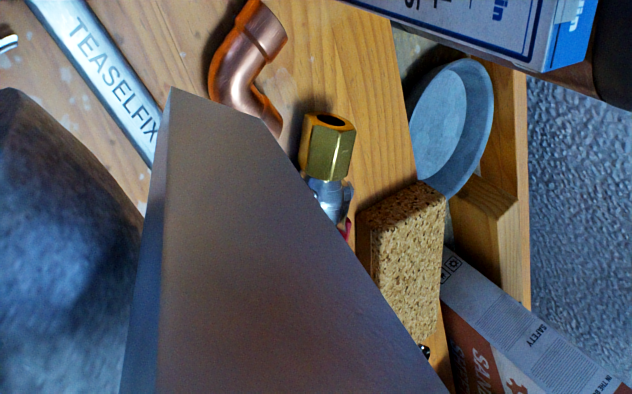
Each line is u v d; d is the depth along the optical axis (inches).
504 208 16.87
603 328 20.50
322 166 10.51
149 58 8.81
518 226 17.54
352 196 12.22
